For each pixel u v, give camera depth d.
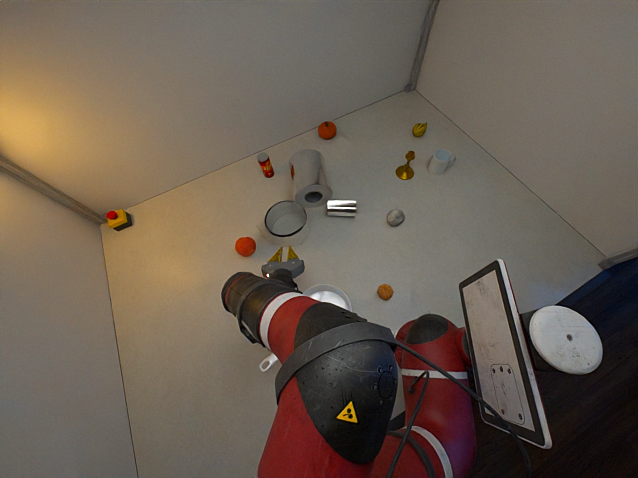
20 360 0.621
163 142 1.040
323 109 1.308
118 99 0.851
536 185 1.104
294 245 1.060
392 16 1.092
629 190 0.832
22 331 0.656
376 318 0.927
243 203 1.180
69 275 0.878
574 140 0.905
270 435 0.230
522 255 1.006
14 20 0.618
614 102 0.768
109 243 1.120
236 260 1.055
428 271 0.995
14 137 0.794
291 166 1.100
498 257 1.007
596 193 0.919
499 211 1.098
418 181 1.188
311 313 0.271
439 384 0.486
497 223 1.073
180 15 0.763
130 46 0.762
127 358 0.905
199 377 0.868
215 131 1.114
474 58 1.088
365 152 1.283
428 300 0.946
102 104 0.840
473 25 1.029
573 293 0.934
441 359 0.505
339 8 0.965
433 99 1.393
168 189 1.230
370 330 0.235
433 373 0.496
